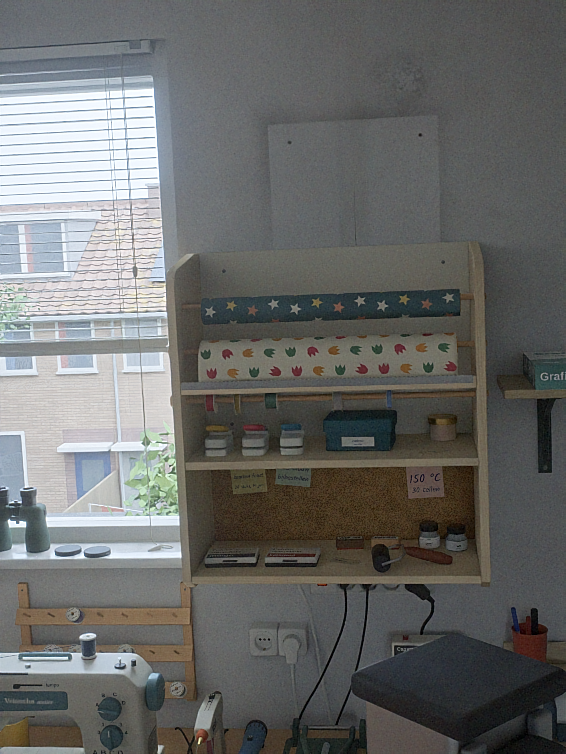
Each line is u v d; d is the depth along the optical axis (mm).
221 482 2384
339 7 2230
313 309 2090
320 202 2288
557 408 2284
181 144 2308
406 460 2078
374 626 2399
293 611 2418
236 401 2126
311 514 2368
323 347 2094
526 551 2334
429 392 2097
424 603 2378
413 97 2235
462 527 2241
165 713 2489
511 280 2260
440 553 2161
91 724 2061
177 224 2333
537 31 2188
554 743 472
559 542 2322
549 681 477
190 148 2307
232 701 2465
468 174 2242
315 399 2125
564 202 2226
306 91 2261
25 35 2341
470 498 2319
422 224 2268
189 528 2158
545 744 471
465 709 449
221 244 2327
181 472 2134
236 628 2440
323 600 2406
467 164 2240
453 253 2254
